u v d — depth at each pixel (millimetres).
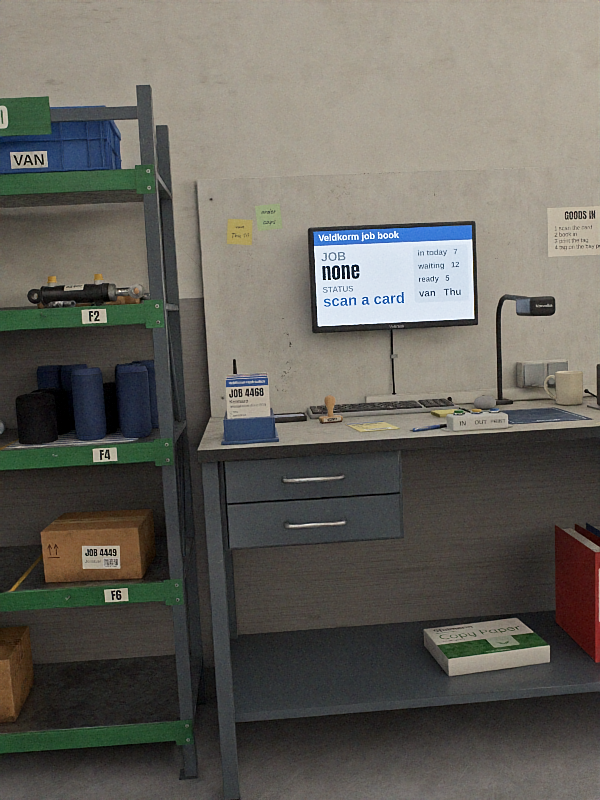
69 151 1941
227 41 2309
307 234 2354
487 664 2127
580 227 2409
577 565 2235
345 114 2355
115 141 2141
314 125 2353
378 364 2411
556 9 2365
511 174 2378
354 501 1887
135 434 2035
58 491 2416
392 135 2372
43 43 2273
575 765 2035
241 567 2482
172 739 2055
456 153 2391
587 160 2421
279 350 2386
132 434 2035
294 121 2347
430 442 1853
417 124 2373
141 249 2356
